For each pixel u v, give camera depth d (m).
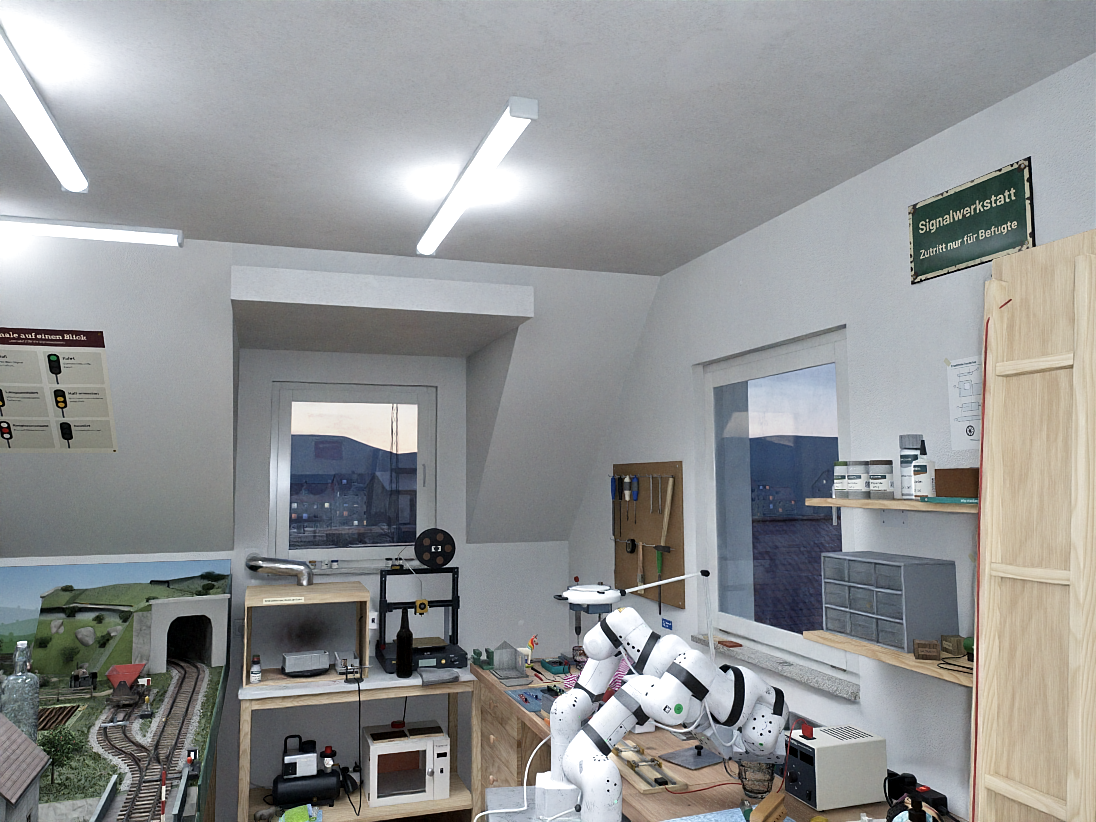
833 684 2.344
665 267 3.336
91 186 2.386
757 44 1.627
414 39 1.601
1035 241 1.784
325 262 3.086
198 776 2.063
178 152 2.143
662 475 3.394
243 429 3.991
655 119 1.963
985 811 1.010
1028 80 1.781
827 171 2.303
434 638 3.957
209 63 1.688
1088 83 1.677
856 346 2.318
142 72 1.724
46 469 3.388
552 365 3.655
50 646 3.268
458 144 2.103
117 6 1.484
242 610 3.918
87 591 3.534
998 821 1.008
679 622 3.255
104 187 2.394
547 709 2.760
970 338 1.943
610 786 1.633
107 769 2.131
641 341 3.649
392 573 3.878
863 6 1.498
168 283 2.996
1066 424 0.991
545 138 2.069
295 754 3.569
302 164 2.229
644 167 2.265
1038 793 0.951
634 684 1.811
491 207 2.590
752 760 1.927
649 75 1.749
